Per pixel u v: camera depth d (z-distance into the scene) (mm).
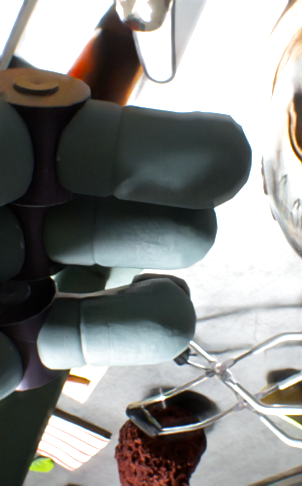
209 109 430
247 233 510
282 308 569
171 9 277
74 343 99
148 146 81
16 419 468
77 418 870
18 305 100
